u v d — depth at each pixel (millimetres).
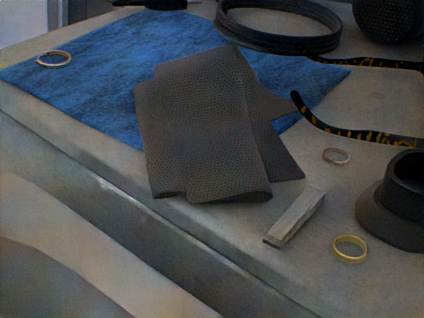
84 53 564
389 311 346
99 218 478
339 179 445
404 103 545
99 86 519
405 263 379
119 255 381
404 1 598
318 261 376
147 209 435
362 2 622
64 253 379
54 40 586
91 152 452
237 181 412
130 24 621
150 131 451
